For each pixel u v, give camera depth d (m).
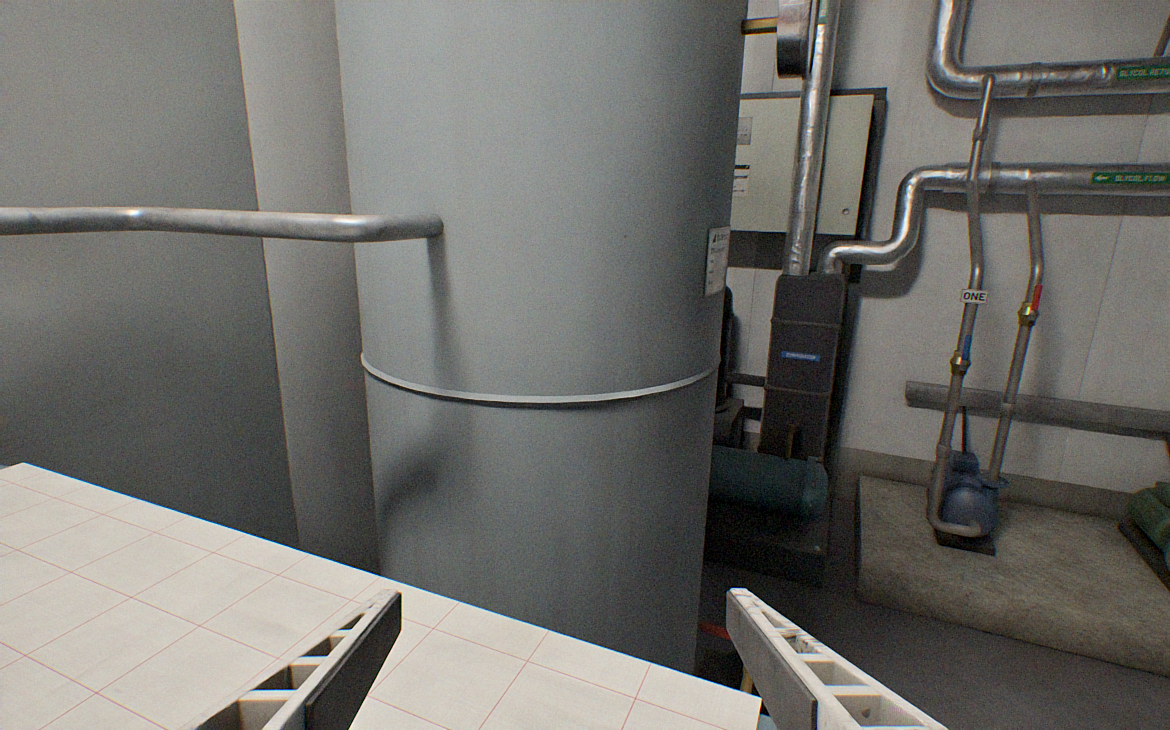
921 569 1.872
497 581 0.706
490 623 0.336
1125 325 2.075
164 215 0.604
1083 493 2.239
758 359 2.594
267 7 0.773
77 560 0.385
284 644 0.317
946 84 1.997
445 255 0.618
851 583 2.027
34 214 0.542
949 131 2.139
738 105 0.730
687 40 0.599
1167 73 1.775
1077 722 1.499
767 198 2.193
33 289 0.585
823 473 2.030
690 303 0.691
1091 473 2.216
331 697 0.104
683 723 0.275
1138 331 2.065
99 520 0.431
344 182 0.925
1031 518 2.192
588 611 0.725
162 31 0.663
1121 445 2.160
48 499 0.459
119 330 0.660
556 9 0.545
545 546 0.691
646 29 0.572
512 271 0.607
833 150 2.074
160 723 0.269
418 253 0.632
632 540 0.723
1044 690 1.596
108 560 0.385
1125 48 1.909
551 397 0.643
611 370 0.651
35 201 0.578
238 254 0.778
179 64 0.683
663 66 0.591
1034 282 1.779
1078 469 2.229
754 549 2.053
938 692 1.582
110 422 0.663
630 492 0.703
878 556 1.936
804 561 1.994
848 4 2.166
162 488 0.724
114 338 0.656
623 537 0.715
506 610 0.715
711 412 0.806
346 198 0.932
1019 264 2.151
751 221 2.233
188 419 0.743
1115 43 1.915
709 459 0.848
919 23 2.099
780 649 0.116
